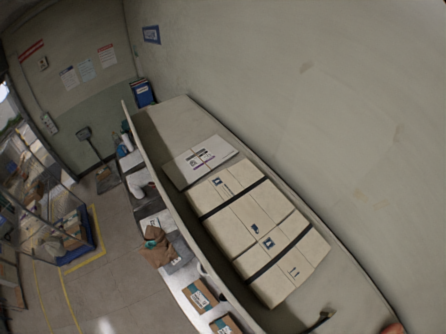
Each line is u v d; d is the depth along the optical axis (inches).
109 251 65.42
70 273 53.76
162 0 18.84
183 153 20.20
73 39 37.95
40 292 39.01
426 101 3.46
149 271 62.05
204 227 15.06
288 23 8.59
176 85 34.37
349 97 8.38
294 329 9.09
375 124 7.53
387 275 8.96
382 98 6.25
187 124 24.33
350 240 13.21
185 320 49.82
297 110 13.04
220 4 11.85
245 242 13.07
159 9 21.56
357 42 5.60
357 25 4.80
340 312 9.22
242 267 11.82
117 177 88.45
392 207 8.05
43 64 33.47
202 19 15.44
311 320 9.37
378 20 3.39
